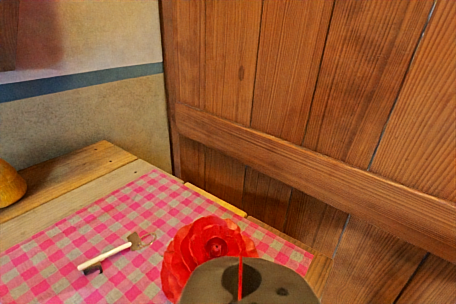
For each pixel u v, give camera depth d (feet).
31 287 0.978
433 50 1.155
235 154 2.227
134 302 0.946
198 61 2.189
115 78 2.097
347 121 1.524
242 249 1.040
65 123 1.881
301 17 1.491
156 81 2.464
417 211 1.399
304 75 1.604
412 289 1.627
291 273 0.441
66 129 1.901
